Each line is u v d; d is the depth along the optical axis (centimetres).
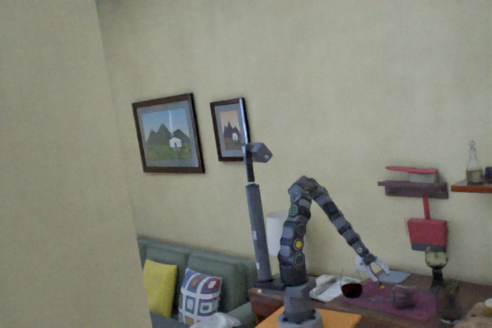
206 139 331.6
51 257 86.6
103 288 93.1
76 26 89.7
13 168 82.5
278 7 266.5
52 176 86.8
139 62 371.2
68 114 88.7
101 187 92.9
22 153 83.4
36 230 85.0
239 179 315.5
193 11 316.5
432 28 209.4
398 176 234.1
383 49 227.3
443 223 214.2
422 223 221.1
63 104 88.1
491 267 210.7
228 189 325.1
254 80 289.5
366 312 202.4
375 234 249.6
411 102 222.4
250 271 299.8
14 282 82.6
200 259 319.8
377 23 227.0
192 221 361.1
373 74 233.4
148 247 367.4
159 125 364.8
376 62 231.1
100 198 92.7
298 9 257.3
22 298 83.4
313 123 264.4
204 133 332.0
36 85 85.0
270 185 296.5
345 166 254.8
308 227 281.1
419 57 215.8
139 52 368.7
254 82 289.8
